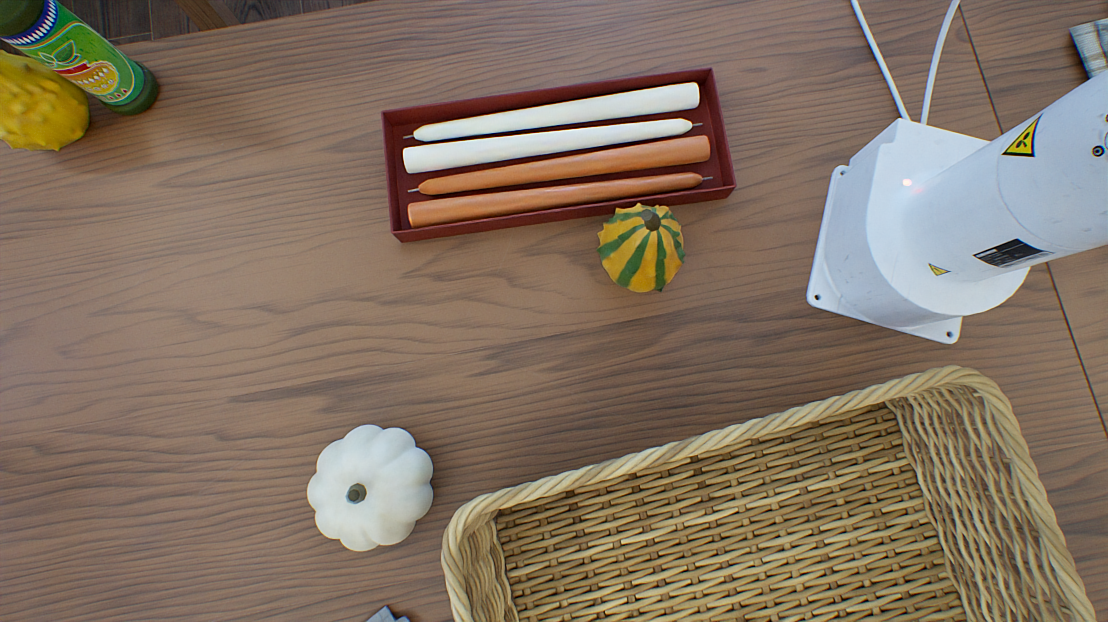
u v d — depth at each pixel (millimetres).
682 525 445
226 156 506
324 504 398
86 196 500
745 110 509
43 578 447
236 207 498
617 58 519
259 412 468
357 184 500
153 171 504
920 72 514
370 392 470
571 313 480
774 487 447
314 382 471
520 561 441
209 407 469
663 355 473
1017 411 463
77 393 471
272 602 443
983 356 471
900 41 520
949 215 354
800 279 483
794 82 514
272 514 454
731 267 485
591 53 520
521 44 522
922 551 440
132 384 472
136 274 488
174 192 500
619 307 480
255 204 498
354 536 397
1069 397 465
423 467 422
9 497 458
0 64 433
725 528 443
